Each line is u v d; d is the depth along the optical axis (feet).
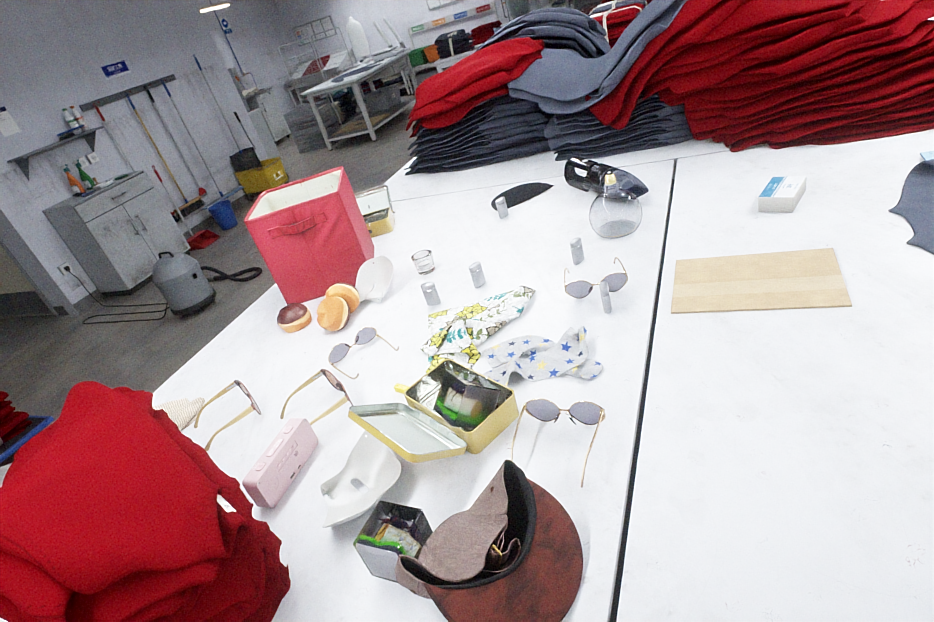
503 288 4.530
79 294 16.729
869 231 3.772
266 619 2.456
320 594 2.581
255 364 4.627
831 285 3.390
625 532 4.870
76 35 16.925
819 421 2.613
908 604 1.897
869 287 3.299
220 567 2.307
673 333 3.449
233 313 13.411
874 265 3.456
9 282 17.029
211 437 3.755
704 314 3.521
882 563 2.026
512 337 3.905
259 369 4.536
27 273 16.375
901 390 2.630
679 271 3.988
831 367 2.867
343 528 2.876
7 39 15.274
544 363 3.504
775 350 3.081
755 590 2.070
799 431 2.597
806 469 2.425
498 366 3.668
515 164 7.180
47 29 16.197
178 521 2.215
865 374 2.768
